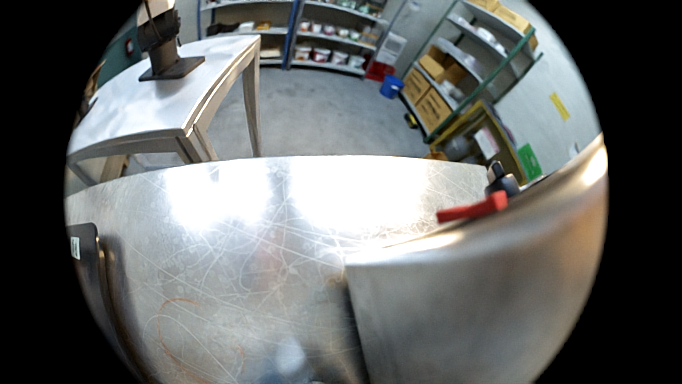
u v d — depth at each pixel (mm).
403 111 1857
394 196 154
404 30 1435
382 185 155
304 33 1149
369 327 68
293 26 1239
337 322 97
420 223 152
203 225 94
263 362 69
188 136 141
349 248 122
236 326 75
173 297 65
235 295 85
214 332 67
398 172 168
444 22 1134
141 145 120
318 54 1466
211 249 91
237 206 108
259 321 83
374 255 68
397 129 1634
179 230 86
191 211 94
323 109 1411
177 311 61
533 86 518
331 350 86
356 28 1343
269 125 1172
